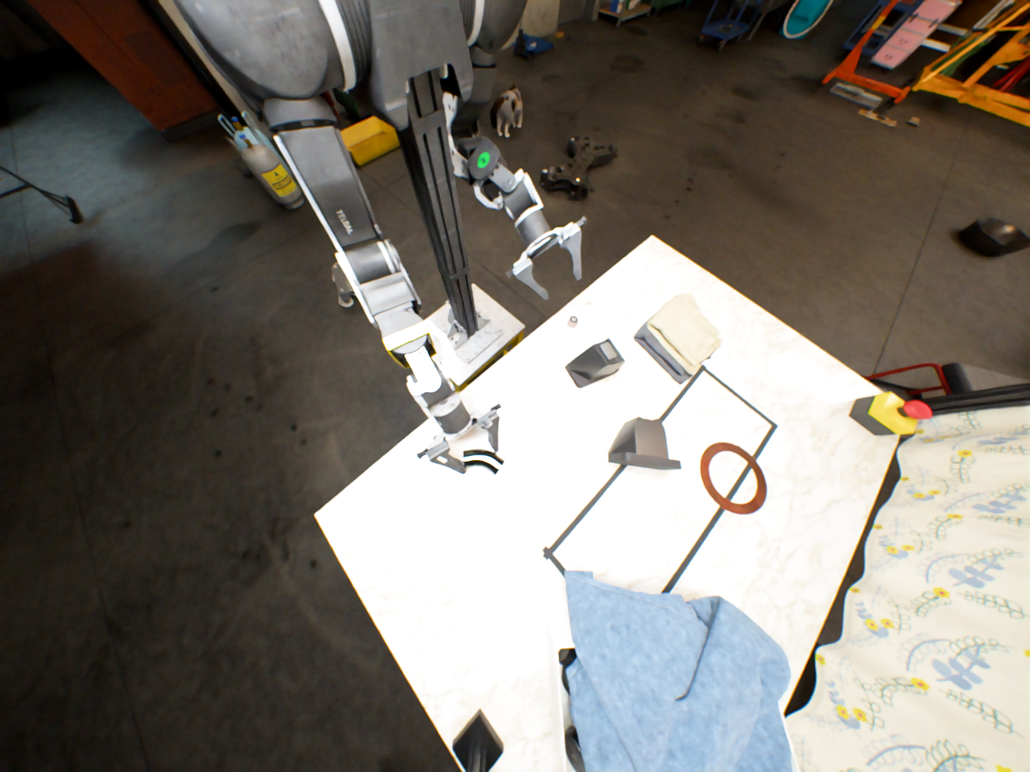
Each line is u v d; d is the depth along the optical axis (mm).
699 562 405
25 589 941
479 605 383
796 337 577
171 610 929
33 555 986
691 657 276
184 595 948
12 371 1318
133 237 1741
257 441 1186
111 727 798
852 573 994
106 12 1684
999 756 219
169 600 941
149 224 1795
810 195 1984
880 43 3160
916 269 1678
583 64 2945
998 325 1498
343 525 423
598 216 1825
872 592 369
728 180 2038
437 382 322
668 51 3175
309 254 1663
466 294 659
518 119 2381
